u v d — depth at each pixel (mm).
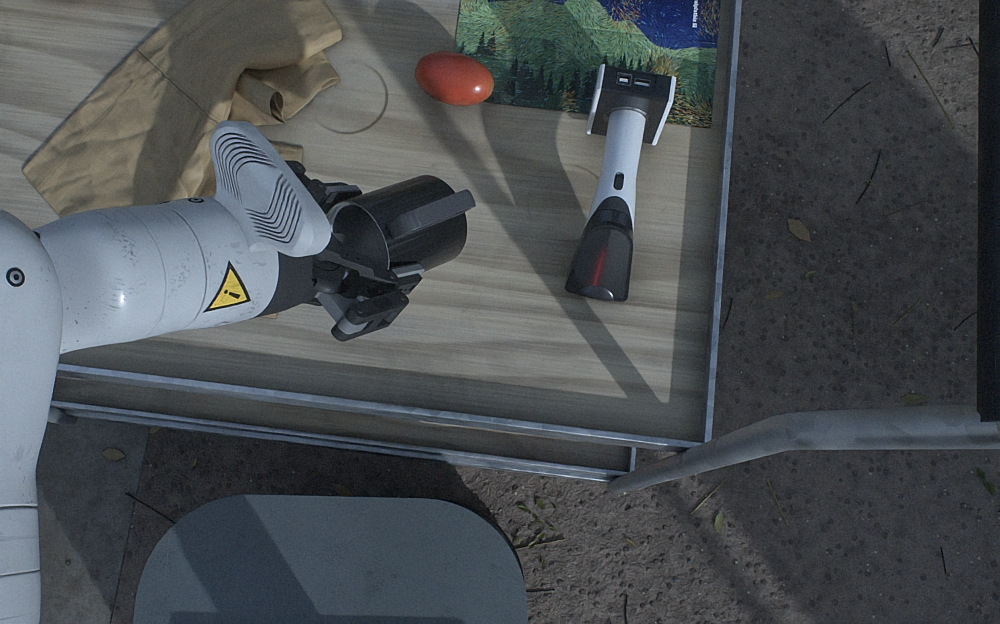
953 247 1466
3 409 361
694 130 841
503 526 1366
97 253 427
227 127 488
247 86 803
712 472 1386
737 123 1511
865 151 1501
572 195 827
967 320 1439
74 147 832
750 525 1369
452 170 831
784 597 1346
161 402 1205
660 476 867
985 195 438
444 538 1069
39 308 373
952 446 434
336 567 1062
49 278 380
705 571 1354
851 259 1460
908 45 1544
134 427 1397
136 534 1360
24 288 367
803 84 1527
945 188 1488
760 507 1375
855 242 1466
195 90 834
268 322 799
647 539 1364
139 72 848
